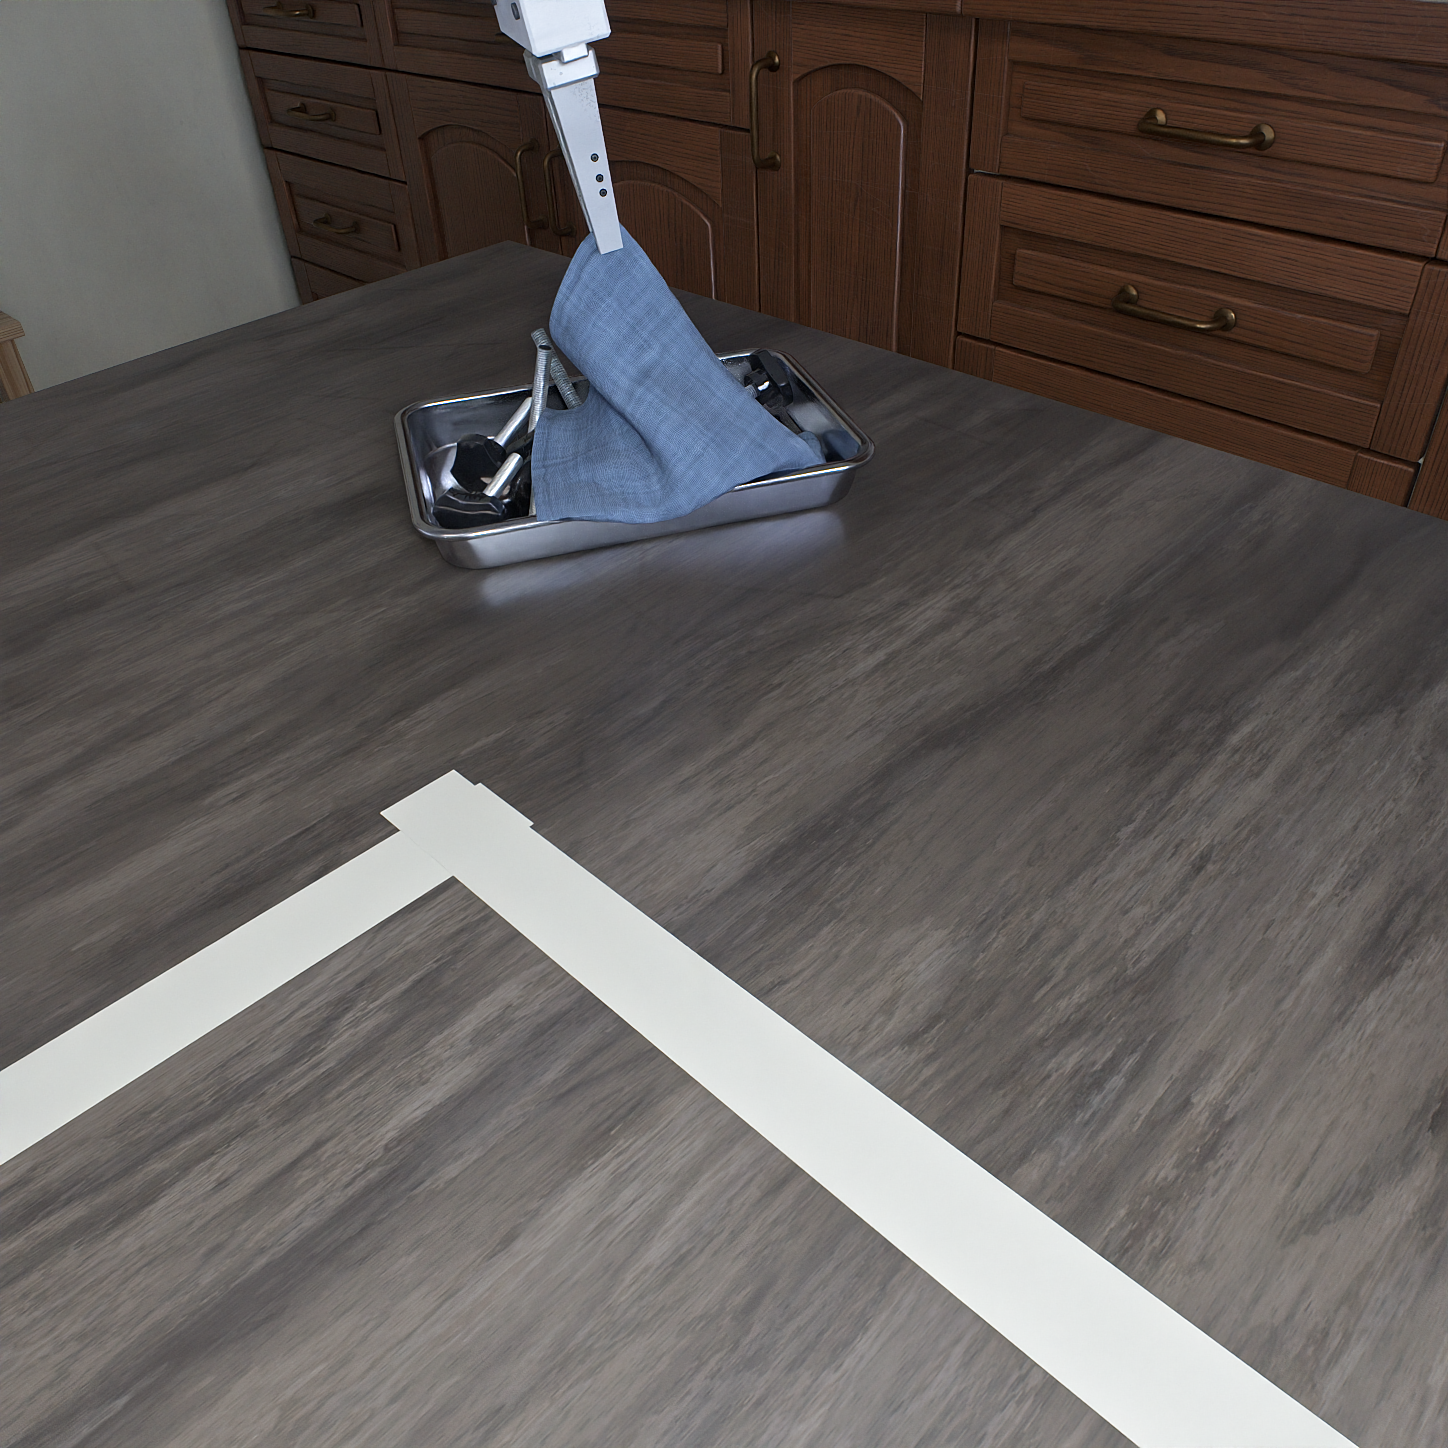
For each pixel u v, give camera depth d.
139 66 2.048
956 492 0.622
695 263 1.553
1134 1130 0.329
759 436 0.575
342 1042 0.364
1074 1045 0.352
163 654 0.535
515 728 0.482
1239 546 0.569
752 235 1.456
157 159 2.134
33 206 2.024
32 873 0.427
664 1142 0.333
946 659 0.506
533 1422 0.276
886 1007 0.366
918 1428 0.271
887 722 0.475
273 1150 0.335
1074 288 1.187
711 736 0.473
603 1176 0.325
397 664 0.521
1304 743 0.454
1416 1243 0.299
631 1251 0.308
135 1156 0.335
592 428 0.608
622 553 0.587
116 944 0.399
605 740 0.473
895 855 0.417
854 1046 0.355
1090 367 1.214
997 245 1.225
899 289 1.347
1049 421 0.685
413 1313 0.297
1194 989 0.366
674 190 1.529
